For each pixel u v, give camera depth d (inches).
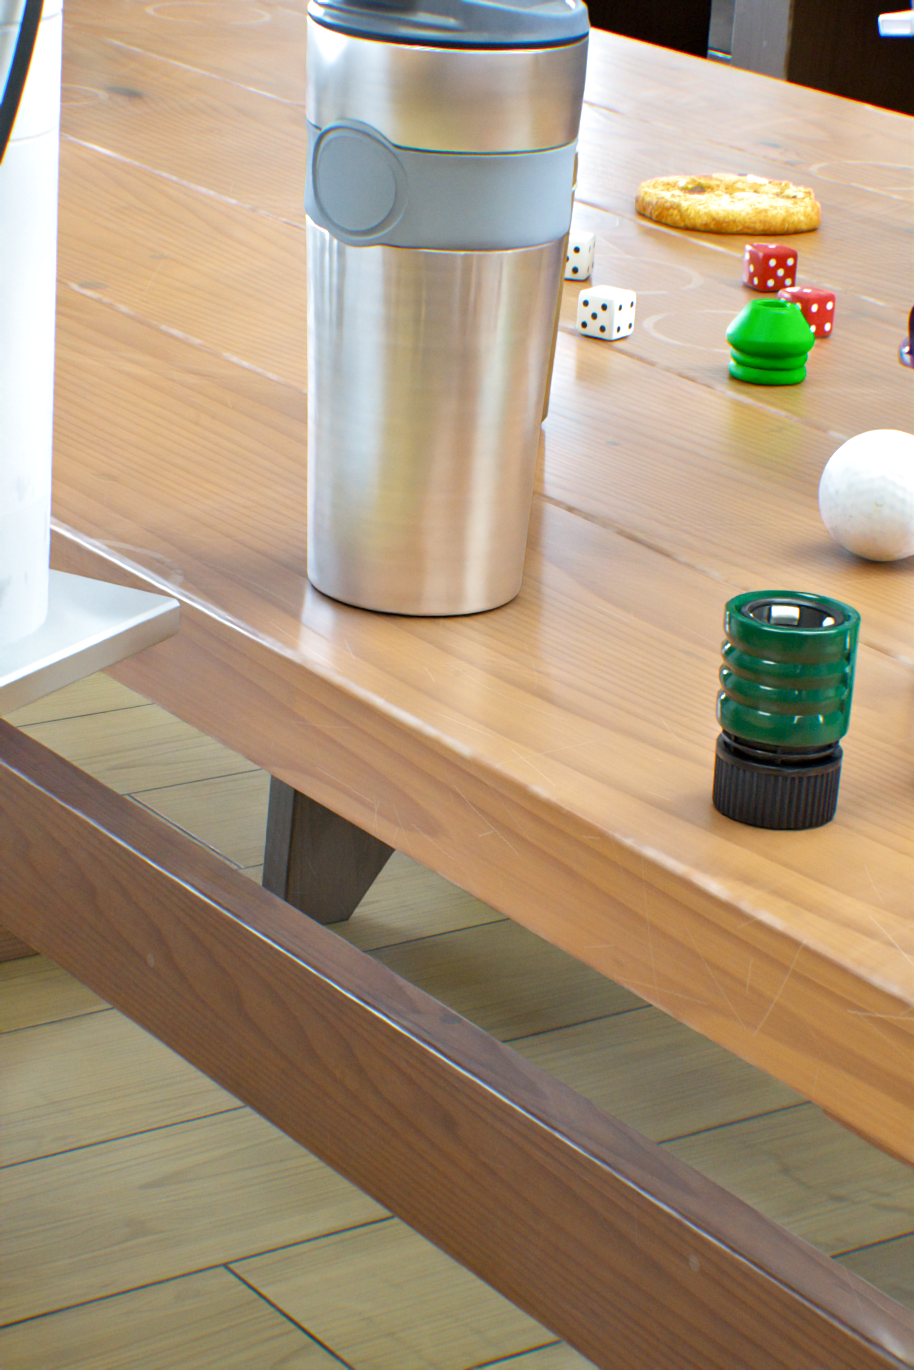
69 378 52.63
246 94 74.97
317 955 71.80
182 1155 94.39
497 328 42.05
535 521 47.35
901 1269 91.12
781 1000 35.23
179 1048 76.02
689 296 60.23
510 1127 66.29
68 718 124.76
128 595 41.76
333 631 42.55
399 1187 69.69
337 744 41.18
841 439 52.30
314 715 41.49
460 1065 67.49
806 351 54.90
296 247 61.80
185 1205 91.81
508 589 43.76
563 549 46.26
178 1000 75.77
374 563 43.03
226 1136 95.57
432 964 106.98
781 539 47.32
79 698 126.73
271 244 61.89
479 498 42.83
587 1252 64.83
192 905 74.74
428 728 39.69
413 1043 68.58
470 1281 89.04
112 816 78.10
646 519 47.78
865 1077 34.35
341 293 42.12
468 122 40.93
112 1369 84.06
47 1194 91.91
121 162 67.57
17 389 38.98
